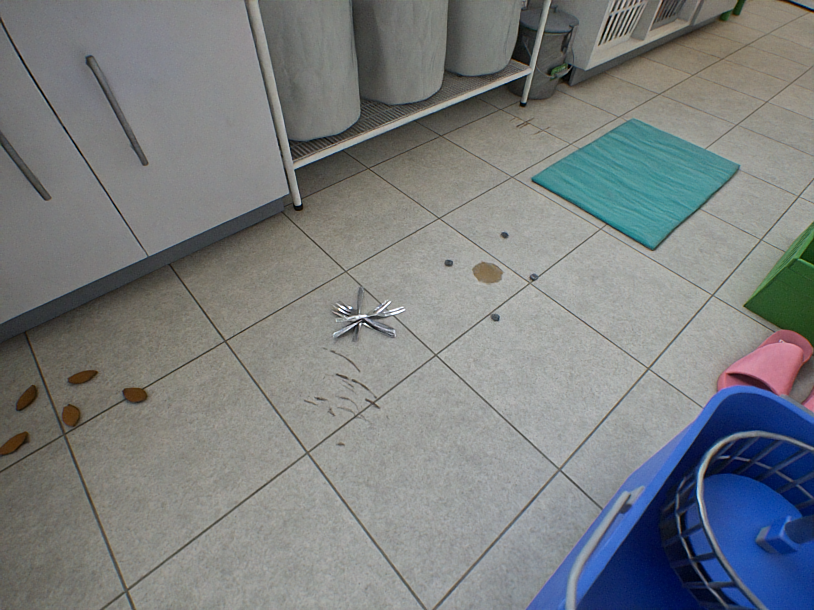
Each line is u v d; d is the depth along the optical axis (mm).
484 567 585
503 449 692
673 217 1075
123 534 597
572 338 837
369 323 846
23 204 634
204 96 714
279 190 941
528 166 1219
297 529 608
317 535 604
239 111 771
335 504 632
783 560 442
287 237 998
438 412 730
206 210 850
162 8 602
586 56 1470
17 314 725
